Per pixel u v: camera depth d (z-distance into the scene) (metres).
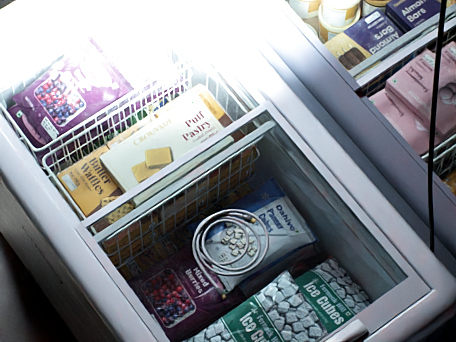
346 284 2.625
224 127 2.642
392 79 2.677
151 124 2.608
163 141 2.590
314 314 2.481
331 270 2.638
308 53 2.562
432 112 1.947
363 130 2.488
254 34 2.686
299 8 2.984
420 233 2.512
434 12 2.795
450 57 2.750
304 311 2.482
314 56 2.559
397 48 2.594
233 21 2.754
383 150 2.467
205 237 2.388
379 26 2.774
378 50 2.747
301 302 2.496
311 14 3.006
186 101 2.631
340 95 2.519
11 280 3.256
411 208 2.461
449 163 2.811
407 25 2.784
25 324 3.203
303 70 2.557
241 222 2.397
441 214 2.404
